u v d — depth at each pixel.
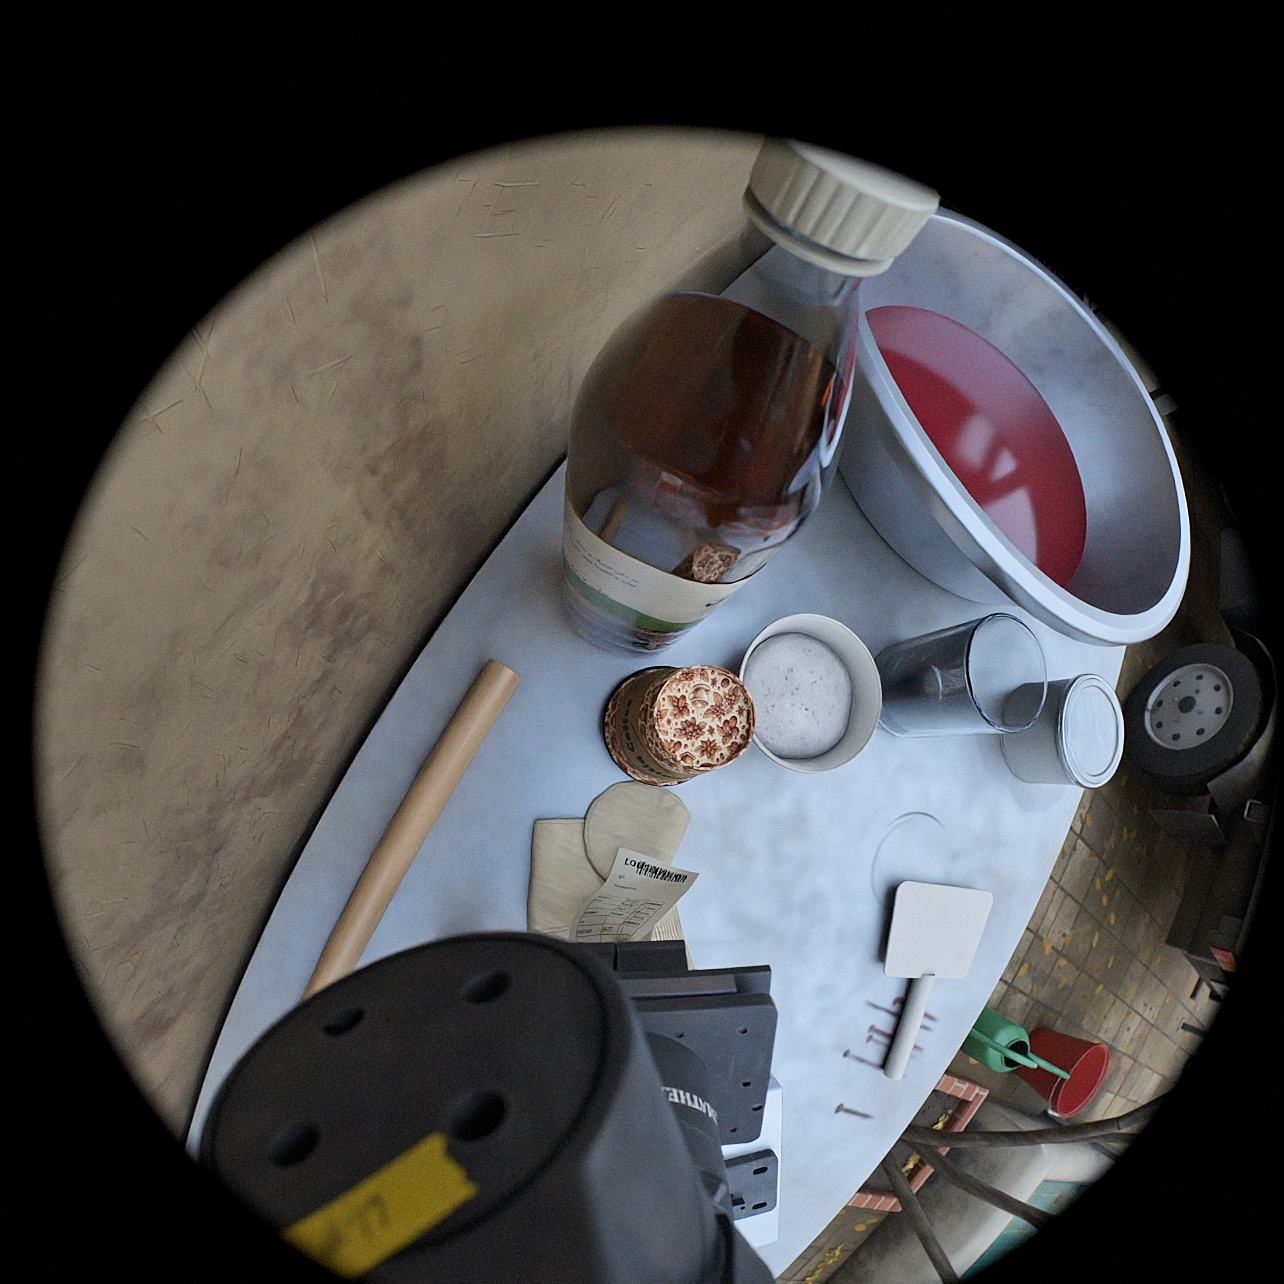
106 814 0.123
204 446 0.096
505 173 0.108
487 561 0.342
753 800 0.377
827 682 0.354
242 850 0.243
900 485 0.317
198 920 0.221
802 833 0.384
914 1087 0.407
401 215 0.093
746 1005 0.143
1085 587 0.387
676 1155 0.053
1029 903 0.434
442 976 0.069
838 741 0.362
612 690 0.358
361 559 0.211
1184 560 0.319
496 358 0.198
